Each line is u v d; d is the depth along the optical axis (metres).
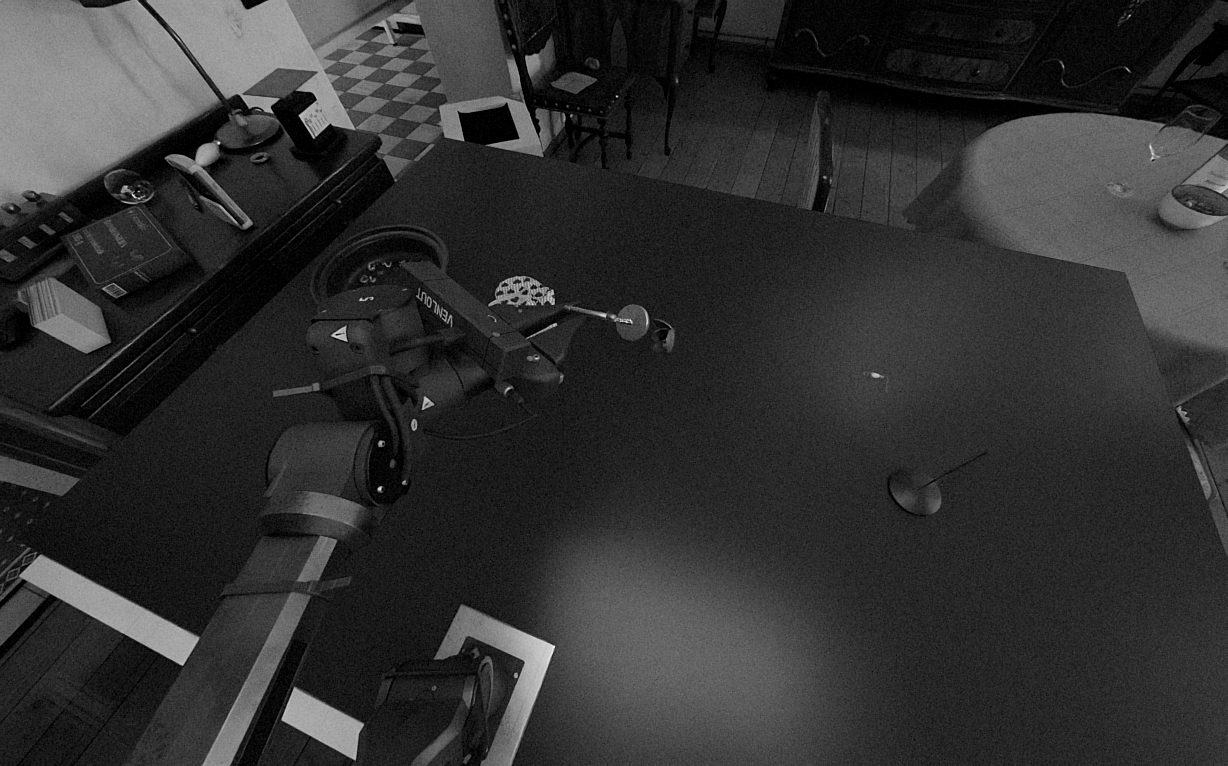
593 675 0.497
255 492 0.618
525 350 0.308
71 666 1.277
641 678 0.494
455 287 0.329
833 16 2.599
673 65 2.239
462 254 0.879
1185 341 0.920
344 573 0.559
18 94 0.792
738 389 0.698
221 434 0.668
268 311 0.803
